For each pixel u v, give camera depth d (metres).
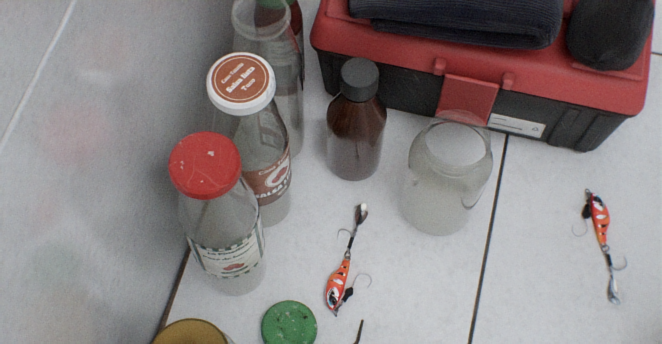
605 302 0.701
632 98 0.659
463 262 0.716
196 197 0.524
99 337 0.545
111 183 0.502
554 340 0.685
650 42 0.675
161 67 0.543
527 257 0.719
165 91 0.562
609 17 0.617
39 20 0.368
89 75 0.434
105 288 0.535
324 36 0.688
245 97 0.549
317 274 0.710
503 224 0.733
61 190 0.433
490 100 0.683
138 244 0.581
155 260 0.631
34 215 0.408
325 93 0.795
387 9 0.631
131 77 0.494
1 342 0.405
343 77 0.628
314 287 0.705
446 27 0.641
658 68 0.811
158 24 0.519
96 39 0.432
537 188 0.750
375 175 0.755
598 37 0.619
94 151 0.464
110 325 0.562
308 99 0.792
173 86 0.577
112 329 0.568
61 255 0.452
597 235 0.725
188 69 0.602
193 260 0.715
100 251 0.510
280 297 0.701
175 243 0.676
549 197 0.746
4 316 0.401
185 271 0.711
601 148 0.770
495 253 0.721
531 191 0.749
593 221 0.731
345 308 0.697
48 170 0.412
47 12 0.373
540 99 0.685
